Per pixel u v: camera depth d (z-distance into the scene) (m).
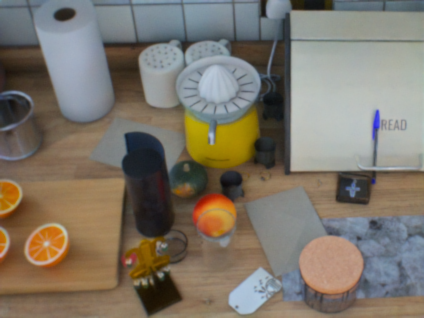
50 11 1.324
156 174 1.155
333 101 1.315
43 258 1.161
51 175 1.348
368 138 1.328
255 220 1.288
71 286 1.168
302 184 1.353
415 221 1.300
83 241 1.223
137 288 1.152
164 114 1.467
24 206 1.269
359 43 1.361
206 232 1.228
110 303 1.168
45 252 1.168
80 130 1.429
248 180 1.355
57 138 1.413
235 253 1.243
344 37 1.367
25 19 1.459
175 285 1.187
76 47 1.312
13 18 1.456
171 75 1.426
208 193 1.331
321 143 1.328
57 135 1.418
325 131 1.321
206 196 1.243
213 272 1.215
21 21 1.462
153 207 1.202
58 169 1.359
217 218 1.216
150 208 1.201
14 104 1.392
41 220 1.250
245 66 1.349
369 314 1.169
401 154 1.345
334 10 1.494
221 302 1.176
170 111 1.473
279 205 1.314
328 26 1.388
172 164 1.375
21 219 1.250
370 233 1.279
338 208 1.316
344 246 1.165
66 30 1.288
